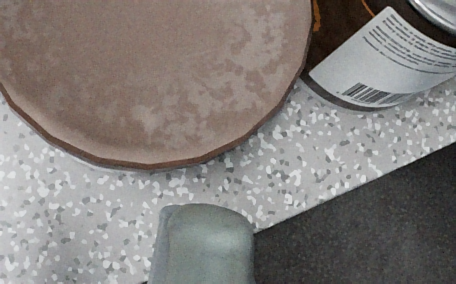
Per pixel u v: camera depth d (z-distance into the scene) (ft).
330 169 1.023
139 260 0.951
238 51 0.734
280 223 4.082
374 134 1.044
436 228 4.270
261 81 0.734
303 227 4.105
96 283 0.935
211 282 0.284
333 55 0.893
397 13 0.723
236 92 0.727
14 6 0.695
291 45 0.741
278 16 0.749
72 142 0.682
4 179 0.931
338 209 4.162
